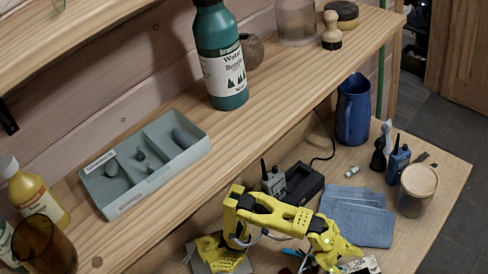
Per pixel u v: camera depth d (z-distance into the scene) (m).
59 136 0.557
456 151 2.028
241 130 0.597
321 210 0.897
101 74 0.575
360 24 0.805
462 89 2.231
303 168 0.964
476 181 1.826
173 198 0.514
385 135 0.971
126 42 0.586
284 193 0.899
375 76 1.381
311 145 1.086
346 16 0.763
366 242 0.797
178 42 0.665
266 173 0.833
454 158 0.939
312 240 0.616
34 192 0.433
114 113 0.625
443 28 2.116
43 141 0.537
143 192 0.511
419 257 0.748
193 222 0.882
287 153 1.071
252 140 0.576
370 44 0.732
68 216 0.501
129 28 0.578
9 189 0.417
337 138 1.072
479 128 2.122
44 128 0.530
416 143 1.013
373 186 0.933
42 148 0.540
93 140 0.613
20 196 0.420
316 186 0.924
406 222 0.828
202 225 0.914
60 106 0.539
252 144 0.569
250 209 0.653
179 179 0.539
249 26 0.781
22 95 0.480
